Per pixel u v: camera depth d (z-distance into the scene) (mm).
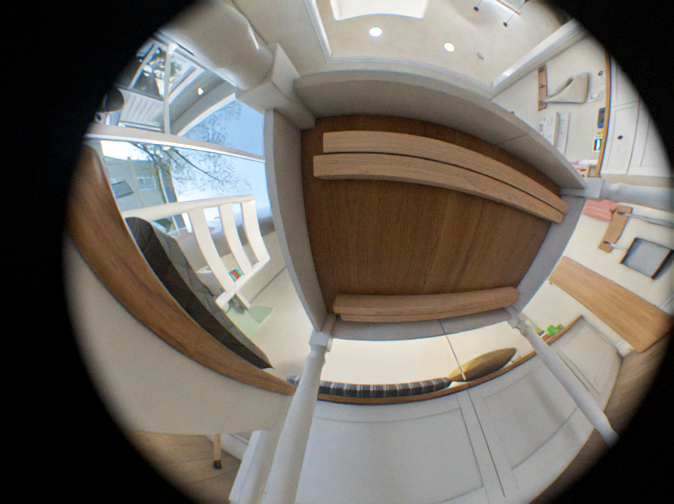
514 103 581
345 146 169
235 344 93
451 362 634
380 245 321
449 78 775
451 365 615
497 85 578
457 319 448
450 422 182
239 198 325
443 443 131
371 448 140
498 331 776
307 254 305
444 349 736
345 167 186
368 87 107
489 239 308
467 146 198
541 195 177
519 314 381
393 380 569
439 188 251
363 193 261
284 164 172
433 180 194
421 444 140
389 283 381
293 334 801
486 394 226
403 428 190
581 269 346
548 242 279
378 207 276
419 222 291
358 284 383
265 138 125
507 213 266
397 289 394
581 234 362
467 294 397
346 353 730
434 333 400
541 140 97
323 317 410
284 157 166
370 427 196
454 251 328
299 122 158
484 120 124
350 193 261
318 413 216
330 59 628
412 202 269
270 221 1219
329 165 183
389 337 395
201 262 471
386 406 254
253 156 856
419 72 799
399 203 271
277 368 538
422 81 91
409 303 372
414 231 302
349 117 181
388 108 156
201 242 203
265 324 818
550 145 95
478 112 112
